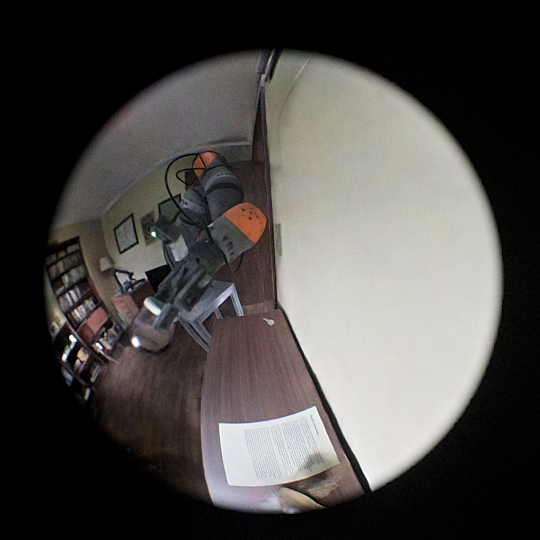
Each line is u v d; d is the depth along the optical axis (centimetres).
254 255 130.1
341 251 10.9
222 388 16.7
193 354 83.0
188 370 64.8
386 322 5.8
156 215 75.9
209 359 23.8
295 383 18.5
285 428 8.7
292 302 33.5
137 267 91.9
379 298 6.7
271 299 177.0
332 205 10.1
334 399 11.2
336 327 13.4
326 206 11.1
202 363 76.1
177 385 46.4
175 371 58.5
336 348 13.2
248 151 72.4
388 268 5.5
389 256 5.3
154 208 69.5
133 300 65.5
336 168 6.8
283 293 43.7
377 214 5.2
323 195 10.8
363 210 6.4
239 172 76.7
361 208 6.5
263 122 13.9
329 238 12.5
